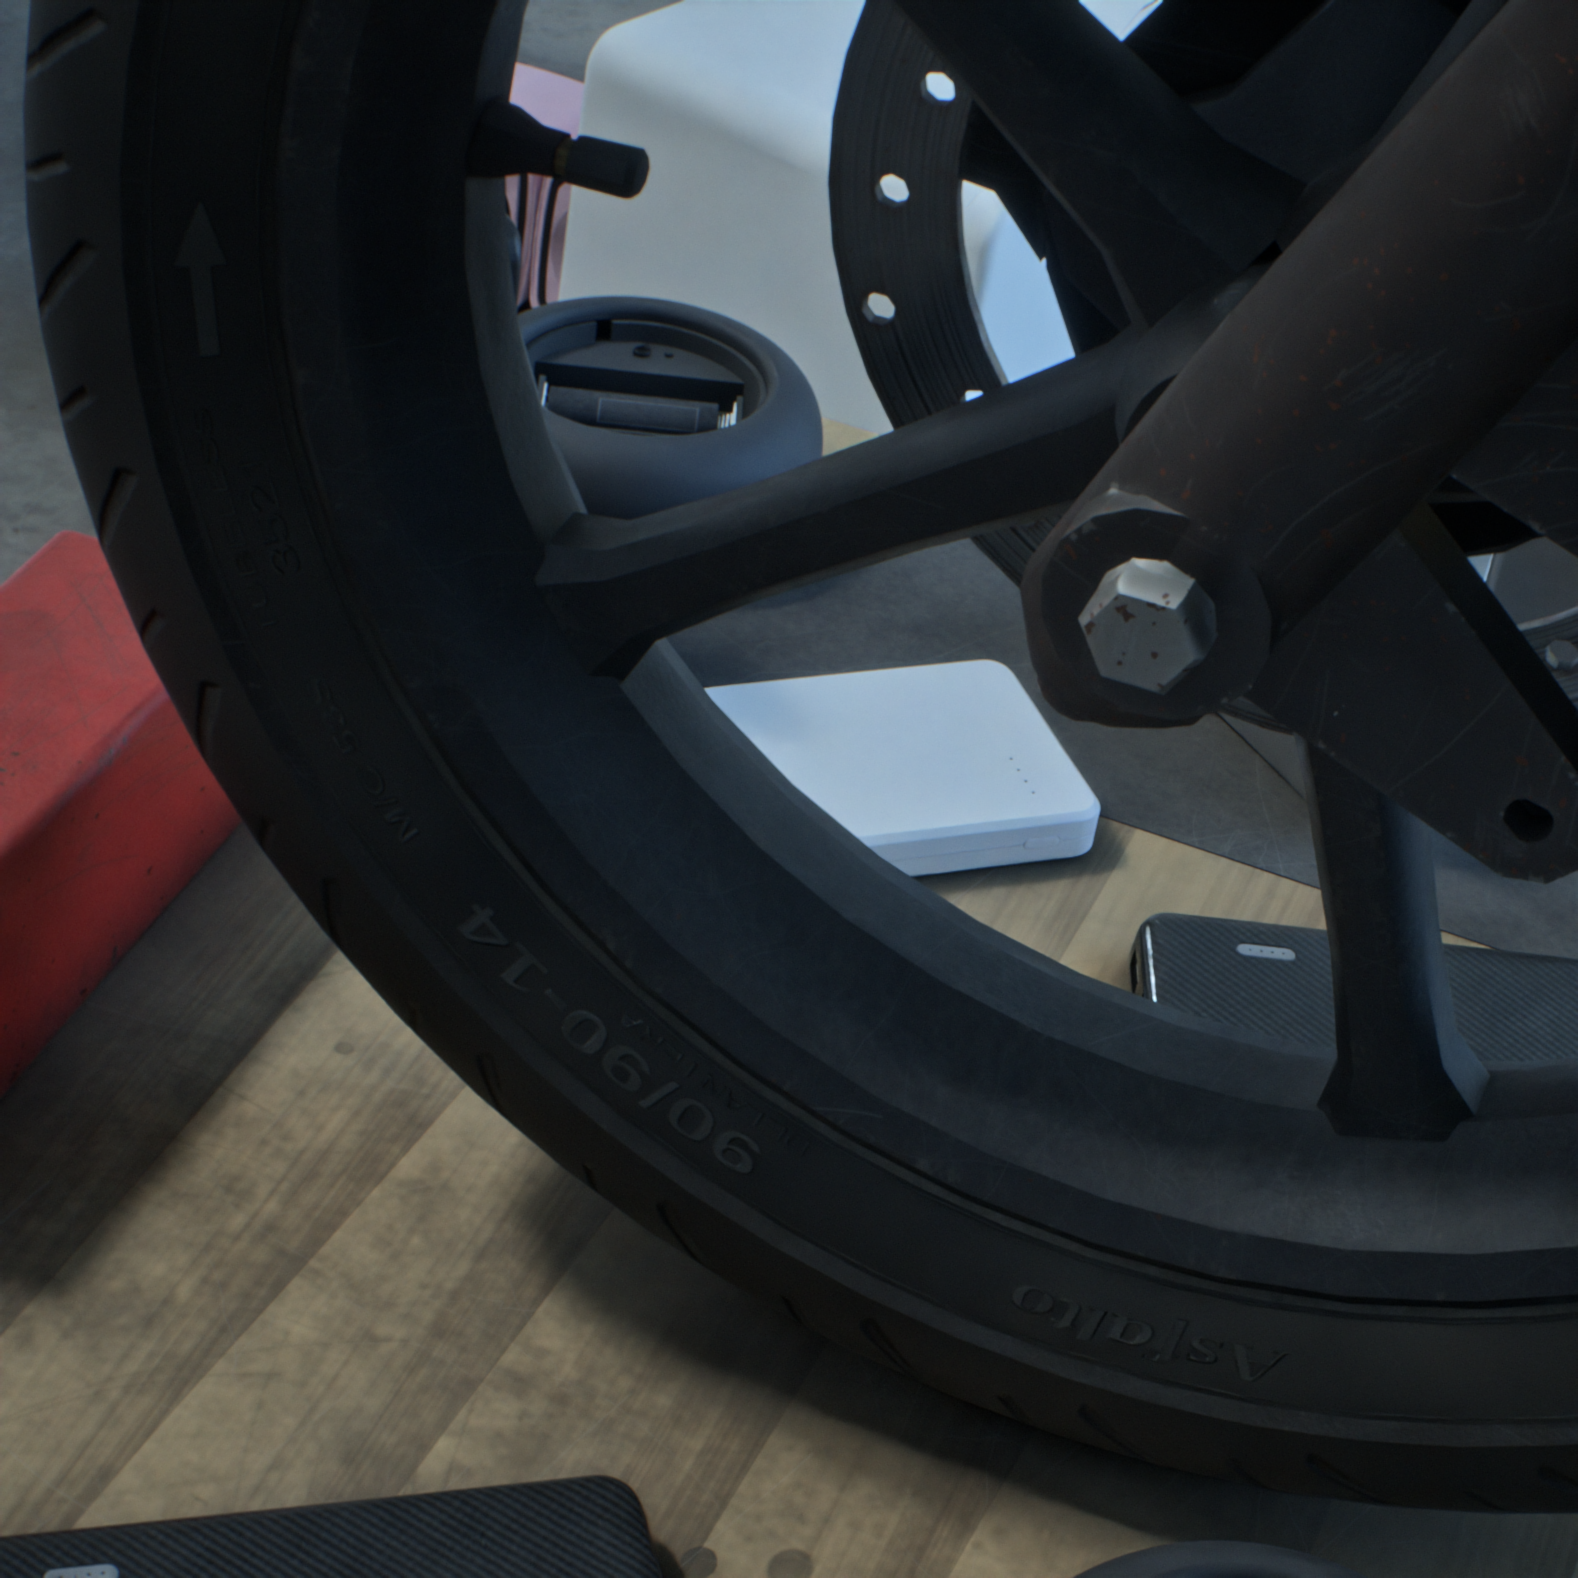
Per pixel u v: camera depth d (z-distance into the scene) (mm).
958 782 917
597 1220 795
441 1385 749
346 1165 793
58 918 781
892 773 914
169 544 663
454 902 704
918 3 584
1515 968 902
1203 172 597
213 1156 787
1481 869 959
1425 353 504
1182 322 583
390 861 700
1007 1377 737
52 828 761
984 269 1062
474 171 637
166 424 647
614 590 682
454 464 668
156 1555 678
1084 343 682
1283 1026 866
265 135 609
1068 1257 722
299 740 687
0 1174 769
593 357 1012
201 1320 749
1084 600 549
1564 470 537
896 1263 729
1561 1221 690
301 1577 681
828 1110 717
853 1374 775
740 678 961
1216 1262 713
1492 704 567
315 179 614
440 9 605
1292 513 528
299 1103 805
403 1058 823
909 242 679
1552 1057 878
